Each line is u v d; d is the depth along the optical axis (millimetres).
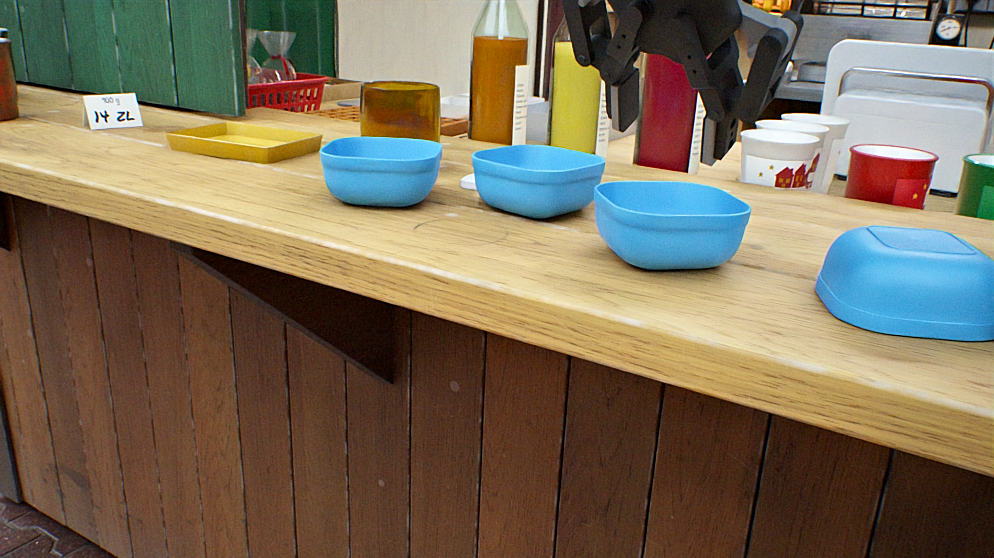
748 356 449
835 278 506
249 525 1378
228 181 759
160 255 1305
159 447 1463
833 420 433
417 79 2725
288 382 1228
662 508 930
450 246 600
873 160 791
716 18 419
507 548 1077
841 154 1111
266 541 1364
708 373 464
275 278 873
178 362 1360
